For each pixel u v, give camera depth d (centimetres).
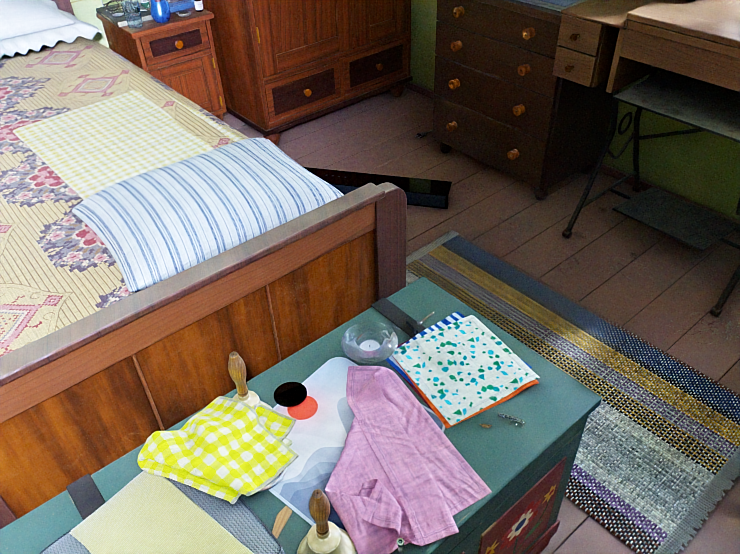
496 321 189.8
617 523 139.5
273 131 271.3
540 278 204.9
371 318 120.4
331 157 270.4
